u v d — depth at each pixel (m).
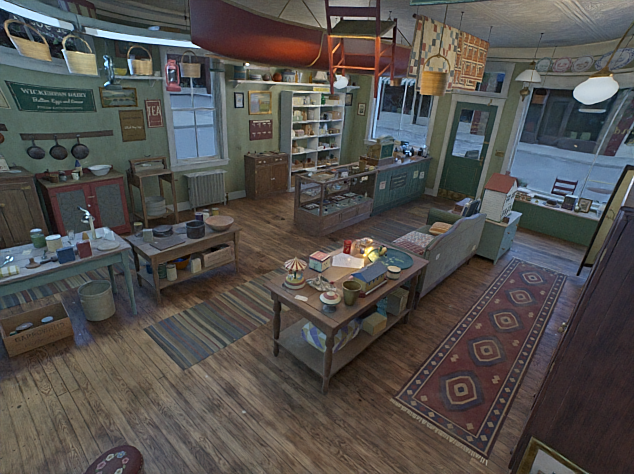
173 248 3.678
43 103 4.419
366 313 3.575
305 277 3.051
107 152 5.134
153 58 5.176
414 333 3.659
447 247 4.032
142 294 3.952
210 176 6.310
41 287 3.919
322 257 3.134
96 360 3.021
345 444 2.491
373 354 3.335
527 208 6.626
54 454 2.322
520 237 6.282
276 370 3.075
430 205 7.607
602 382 1.609
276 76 6.638
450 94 7.429
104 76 4.790
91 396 2.691
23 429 2.475
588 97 3.330
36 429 2.467
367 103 8.804
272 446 2.440
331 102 7.977
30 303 3.662
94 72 3.085
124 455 2.132
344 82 6.244
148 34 3.001
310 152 8.145
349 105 8.818
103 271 4.315
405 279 3.168
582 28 4.495
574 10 3.616
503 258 5.445
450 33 3.596
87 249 3.058
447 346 3.505
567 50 5.912
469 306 4.183
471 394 2.968
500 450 2.516
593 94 3.295
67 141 4.717
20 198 4.139
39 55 2.887
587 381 1.645
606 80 3.275
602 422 1.662
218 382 2.915
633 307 1.459
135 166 5.503
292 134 7.356
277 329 3.081
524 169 12.609
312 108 7.759
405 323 3.786
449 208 7.504
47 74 4.377
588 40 5.394
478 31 4.871
